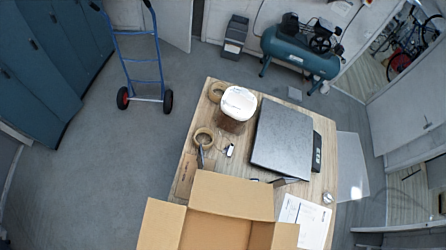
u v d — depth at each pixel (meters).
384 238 1.385
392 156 1.683
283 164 0.695
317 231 0.642
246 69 2.097
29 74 0.875
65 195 1.371
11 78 0.737
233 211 0.477
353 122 2.015
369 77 2.566
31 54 0.798
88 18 1.283
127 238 1.318
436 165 1.659
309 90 2.026
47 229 1.215
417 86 1.088
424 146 1.097
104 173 1.498
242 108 0.622
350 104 2.139
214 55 2.136
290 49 1.567
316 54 1.514
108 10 1.917
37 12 0.713
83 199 1.386
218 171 0.710
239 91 0.665
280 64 2.199
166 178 1.543
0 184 1.185
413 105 1.178
